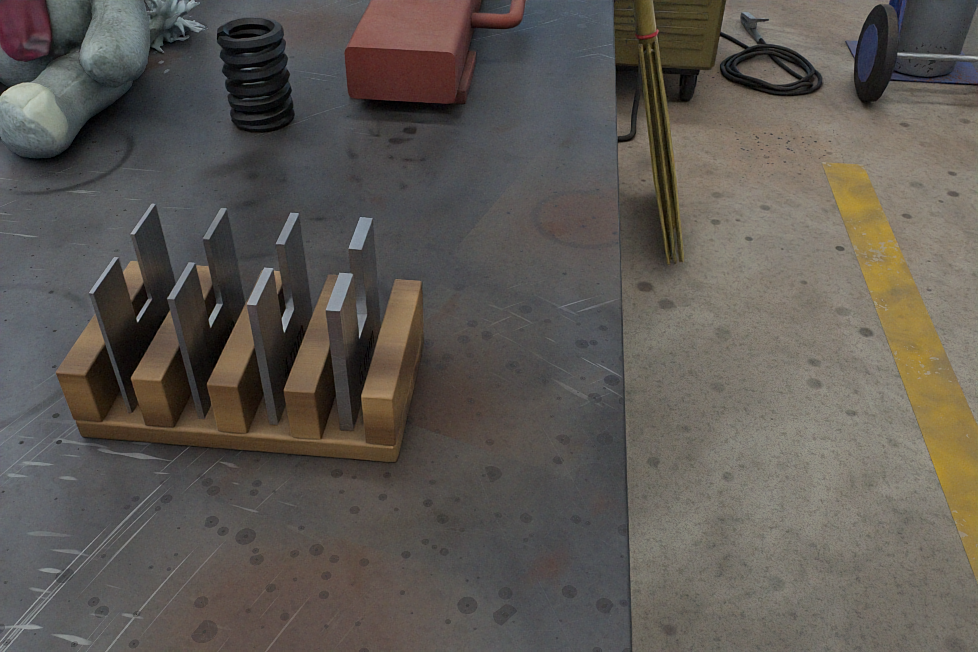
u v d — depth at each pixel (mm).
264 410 430
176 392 419
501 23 744
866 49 2468
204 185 606
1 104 595
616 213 588
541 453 428
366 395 396
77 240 555
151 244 435
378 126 674
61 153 636
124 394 420
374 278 446
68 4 655
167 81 726
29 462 419
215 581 372
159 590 368
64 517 395
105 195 595
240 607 363
